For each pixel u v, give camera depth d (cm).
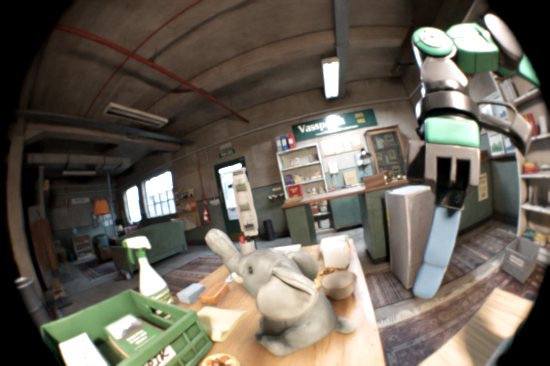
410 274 118.6
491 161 128.1
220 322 39.9
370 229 190.1
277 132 440.7
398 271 140.7
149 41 142.7
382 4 131.2
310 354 25.4
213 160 489.3
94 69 121.3
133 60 159.6
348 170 402.6
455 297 74.6
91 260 364.8
